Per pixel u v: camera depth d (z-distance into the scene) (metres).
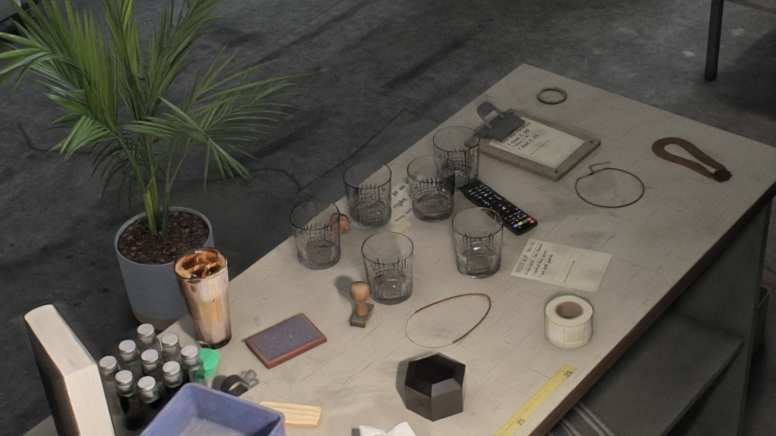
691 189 2.472
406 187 2.536
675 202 2.444
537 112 2.711
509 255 2.355
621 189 2.486
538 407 2.058
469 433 2.025
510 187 2.515
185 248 3.515
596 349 2.151
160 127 3.274
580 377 2.104
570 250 2.352
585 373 2.110
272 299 2.304
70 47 3.104
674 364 2.741
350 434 2.040
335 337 2.216
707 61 4.411
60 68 3.391
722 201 2.437
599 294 2.257
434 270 2.336
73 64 3.099
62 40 3.075
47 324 1.924
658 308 2.243
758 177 2.487
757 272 2.674
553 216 2.435
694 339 2.795
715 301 2.786
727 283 2.739
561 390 2.084
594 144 2.587
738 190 2.460
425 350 2.177
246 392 2.127
